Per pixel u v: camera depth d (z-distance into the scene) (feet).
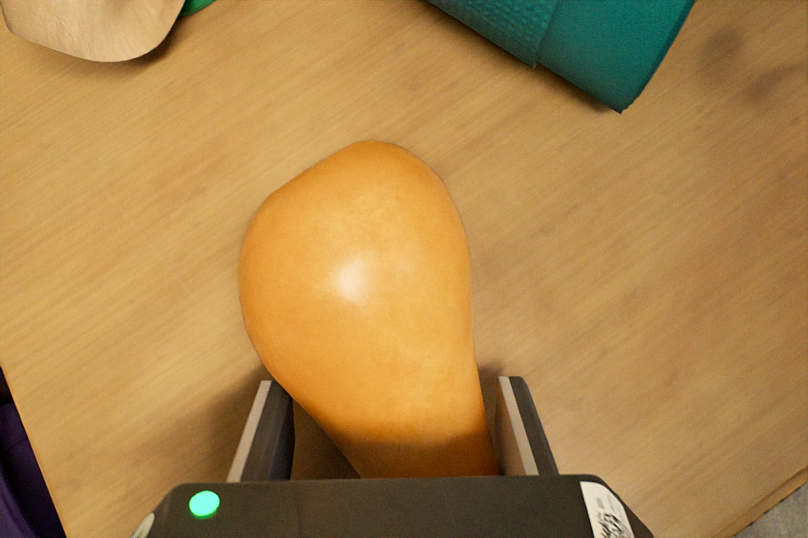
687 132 0.788
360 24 0.813
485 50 0.806
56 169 0.793
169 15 0.741
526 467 0.547
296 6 0.817
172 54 0.811
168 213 0.783
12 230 0.783
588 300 0.762
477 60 0.804
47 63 0.812
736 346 0.752
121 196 0.787
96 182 0.790
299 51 0.809
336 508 0.451
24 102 0.805
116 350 0.762
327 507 0.451
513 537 0.431
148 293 0.770
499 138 0.790
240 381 0.755
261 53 0.810
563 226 0.774
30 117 0.802
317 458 0.742
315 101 0.800
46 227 0.783
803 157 0.782
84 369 0.759
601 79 0.664
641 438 0.740
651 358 0.752
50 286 0.773
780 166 0.781
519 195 0.780
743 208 0.774
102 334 0.764
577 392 0.748
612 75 0.651
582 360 0.753
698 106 0.792
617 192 0.779
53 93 0.806
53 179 0.791
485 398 0.748
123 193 0.787
